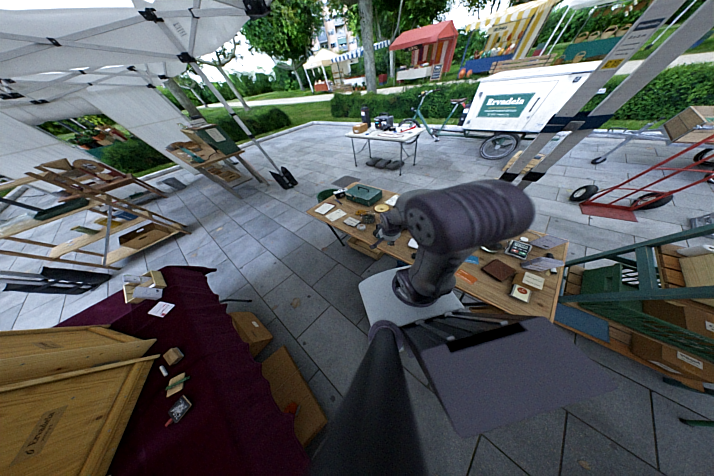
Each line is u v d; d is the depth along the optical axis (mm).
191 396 538
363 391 92
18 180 1335
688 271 508
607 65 386
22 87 2150
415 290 327
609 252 714
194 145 2643
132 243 1924
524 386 162
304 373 1040
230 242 2049
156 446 469
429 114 4525
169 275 937
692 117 1615
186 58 1393
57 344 546
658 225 1456
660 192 1387
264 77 34597
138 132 2981
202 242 2122
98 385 497
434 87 3999
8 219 3569
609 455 708
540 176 673
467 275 706
